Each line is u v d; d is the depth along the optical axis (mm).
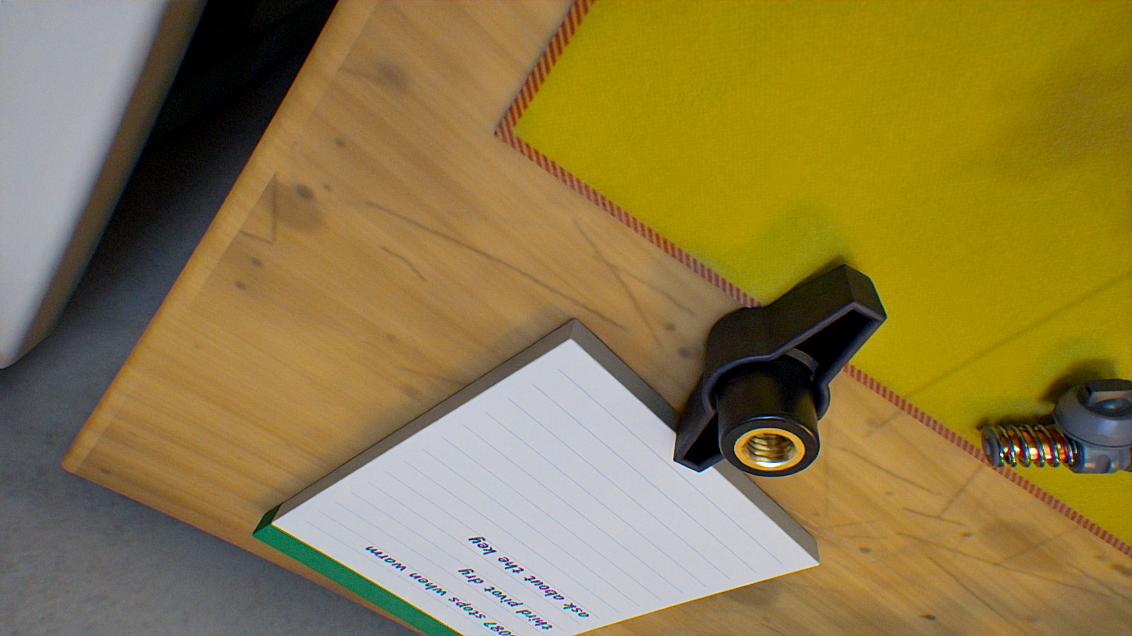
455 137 129
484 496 192
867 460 170
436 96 124
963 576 194
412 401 182
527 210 137
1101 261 126
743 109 116
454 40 117
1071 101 109
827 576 205
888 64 109
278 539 223
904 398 153
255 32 330
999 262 128
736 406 128
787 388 128
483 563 216
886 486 175
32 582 219
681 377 161
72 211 183
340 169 137
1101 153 114
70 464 224
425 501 198
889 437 164
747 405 126
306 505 208
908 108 113
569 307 152
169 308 172
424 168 134
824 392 133
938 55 107
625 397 157
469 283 152
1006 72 108
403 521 206
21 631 212
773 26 107
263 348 176
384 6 115
